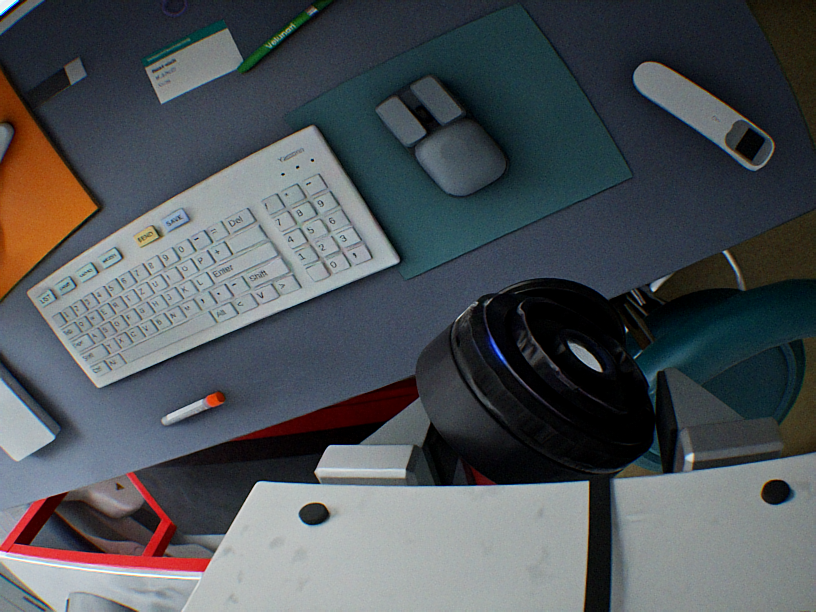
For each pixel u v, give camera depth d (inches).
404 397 46.60
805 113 38.84
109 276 19.95
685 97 14.50
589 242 18.25
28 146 17.83
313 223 18.20
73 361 22.63
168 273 19.51
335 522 4.18
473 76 15.98
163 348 21.22
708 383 28.31
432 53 15.73
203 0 15.27
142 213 19.11
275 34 15.49
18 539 35.71
